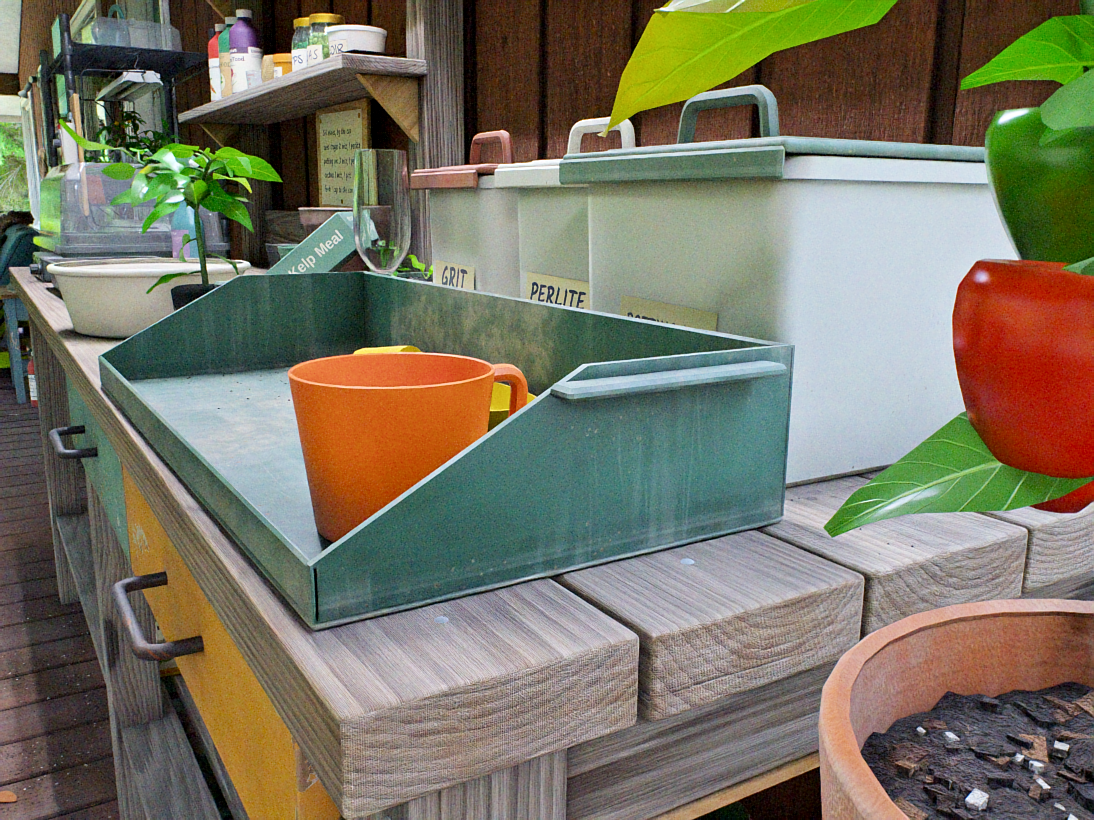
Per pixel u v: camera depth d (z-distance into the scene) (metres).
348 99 1.834
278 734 0.435
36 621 2.339
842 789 0.210
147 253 1.961
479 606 0.392
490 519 0.399
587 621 0.379
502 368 0.495
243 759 0.511
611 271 0.652
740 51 0.257
